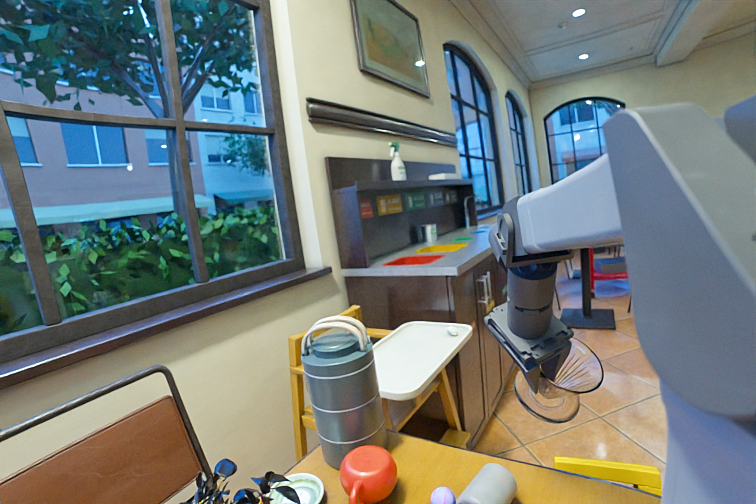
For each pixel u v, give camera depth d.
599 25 3.976
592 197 0.203
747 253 0.093
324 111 1.491
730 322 0.096
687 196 0.106
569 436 1.484
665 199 0.116
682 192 0.108
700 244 0.103
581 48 4.679
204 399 1.001
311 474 0.578
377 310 1.489
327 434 0.576
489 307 1.658
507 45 4.437
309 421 1.096
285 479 0.409
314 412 0.591
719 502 0.131
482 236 2.011
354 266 1.515
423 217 2.207
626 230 0.143
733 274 0.093
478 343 1.513
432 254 1.613
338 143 1.602
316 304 1.440
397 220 1.944
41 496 0.558
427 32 2.533
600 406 1.647
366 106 1.802
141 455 0.678
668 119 0.122
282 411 1.252
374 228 1.757
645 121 0.122
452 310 1.295
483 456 0.566
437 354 1.029
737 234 0.096
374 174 1.779
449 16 2.986
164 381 0.904
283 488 0.386
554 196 0.260
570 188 0.231
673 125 0.120
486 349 1.594
